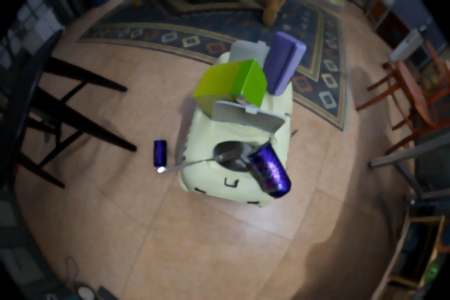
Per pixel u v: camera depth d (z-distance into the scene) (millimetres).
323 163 673
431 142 212
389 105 808
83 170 634
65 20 1044
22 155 263
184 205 620
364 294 434
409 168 673
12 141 107
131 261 539
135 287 497
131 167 650
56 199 576
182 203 621
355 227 588
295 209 621
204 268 552
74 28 1112
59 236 513
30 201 531
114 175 637
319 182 650
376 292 410
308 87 768
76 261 487
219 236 592
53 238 497
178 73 773
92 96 745
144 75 773
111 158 656
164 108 721
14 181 524
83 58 856
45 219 523
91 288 445
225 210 619
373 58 965
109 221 582
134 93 743
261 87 308
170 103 727
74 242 522
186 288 520
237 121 360
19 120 119
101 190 616
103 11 1136
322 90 770
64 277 417
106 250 539
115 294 464
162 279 526
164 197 625
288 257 566
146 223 593
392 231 555
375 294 405
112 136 523
